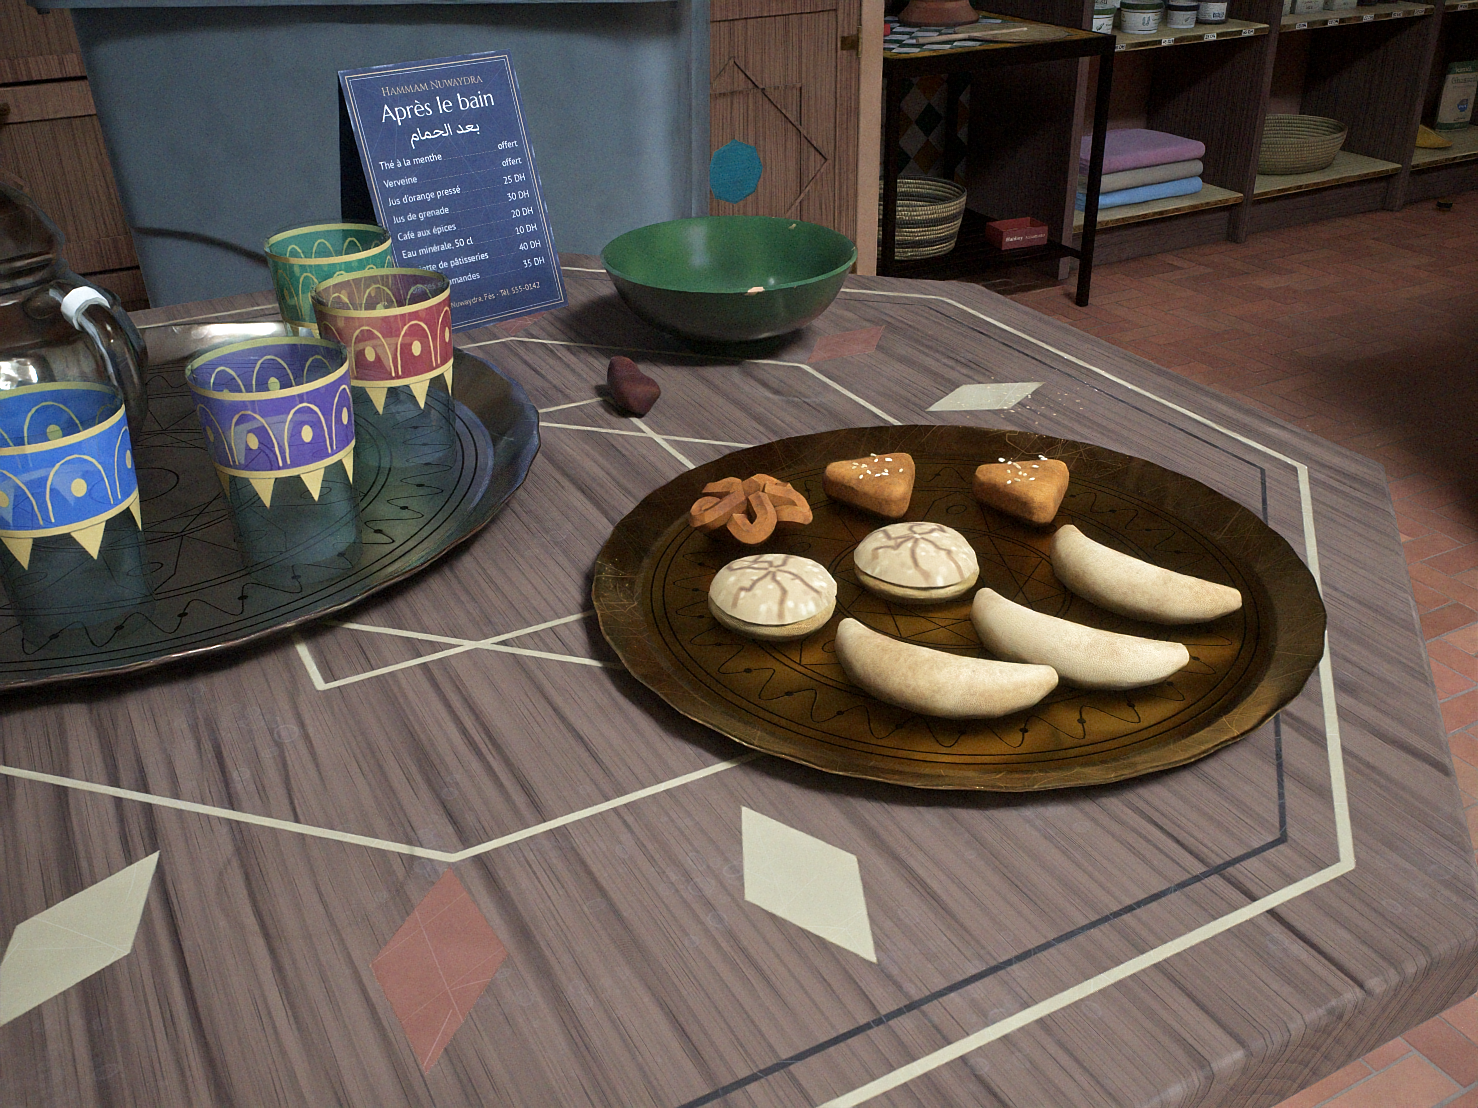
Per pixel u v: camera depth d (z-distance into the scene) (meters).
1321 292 3.079
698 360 0.761
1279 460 0.640
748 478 0.621
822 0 2.385
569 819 0.424
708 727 0.465
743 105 2.402
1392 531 0.579
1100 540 0.567
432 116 0.783
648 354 0.770
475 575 0.557
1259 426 0.674
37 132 1.914
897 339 0.786
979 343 0.778
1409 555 2.040
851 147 2.533
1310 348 2.780
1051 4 2.982
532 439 0.631
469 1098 0.335
